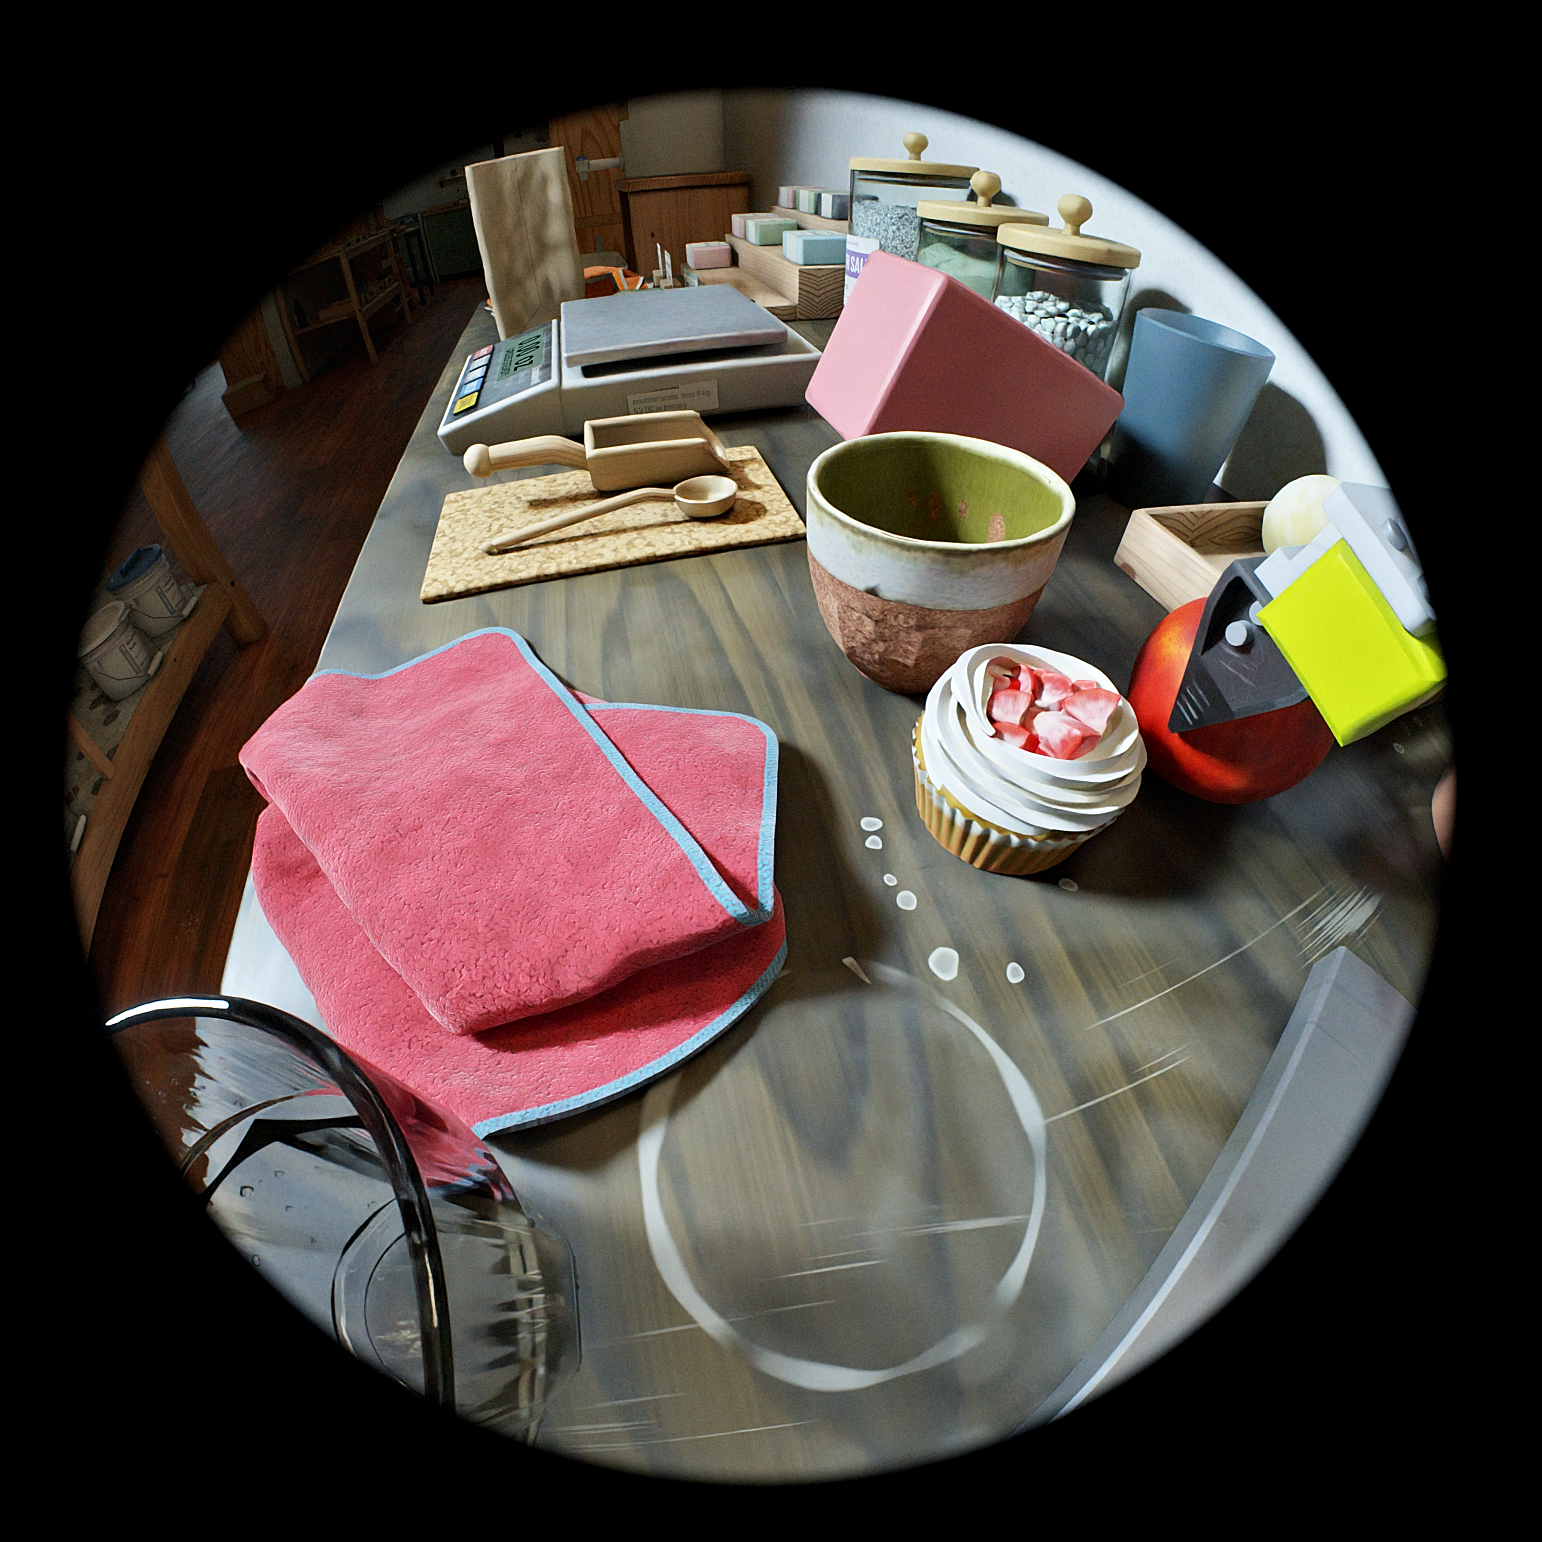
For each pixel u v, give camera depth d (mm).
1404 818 192
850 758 217
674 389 392
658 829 168
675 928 145
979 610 183
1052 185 405
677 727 206
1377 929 166
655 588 289
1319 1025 135
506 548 309
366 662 261
